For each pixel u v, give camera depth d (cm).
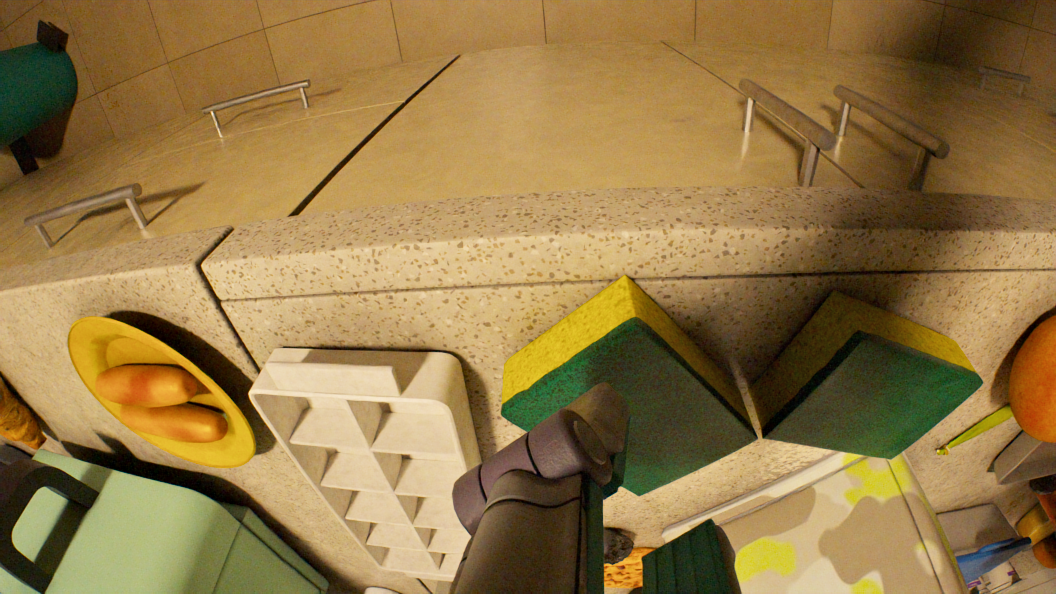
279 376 18.0
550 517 5.9
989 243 14.8
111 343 21.3
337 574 46.4
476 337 20.0
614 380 16.6
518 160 29.1
